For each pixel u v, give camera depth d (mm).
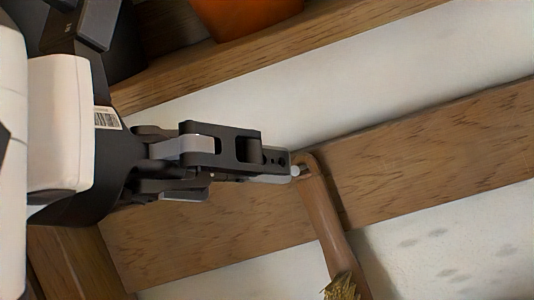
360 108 955
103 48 612
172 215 1004
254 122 986
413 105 941
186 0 946
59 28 618
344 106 958
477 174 913
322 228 937
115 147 584
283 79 967
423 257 977
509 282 961
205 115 997
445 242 968
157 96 776
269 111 979
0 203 424
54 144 505
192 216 998
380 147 930
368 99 950
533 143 893
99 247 1022
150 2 955
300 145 980
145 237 1018
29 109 515
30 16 826
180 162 584
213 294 1047
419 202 934
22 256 441
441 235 967
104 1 617
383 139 927
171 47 962
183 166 583
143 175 610
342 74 951
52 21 629
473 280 970
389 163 932
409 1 707
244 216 984
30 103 515
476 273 968
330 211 934
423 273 982
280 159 659
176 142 590
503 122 895
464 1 904
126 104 784
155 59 954
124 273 1035
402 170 930
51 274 976
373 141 930
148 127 625
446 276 976
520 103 887
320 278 1011
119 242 1027
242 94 982
